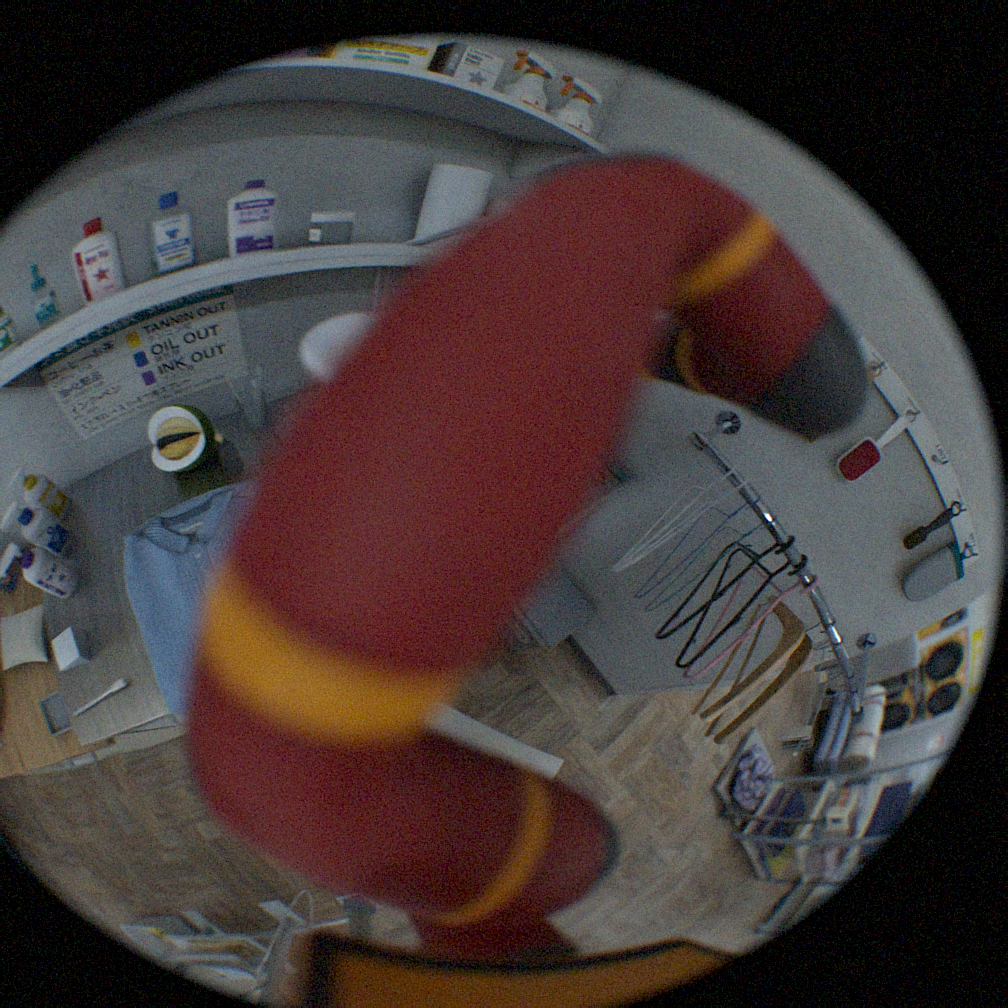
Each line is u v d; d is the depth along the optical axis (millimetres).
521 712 1183
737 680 430
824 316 56
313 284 457
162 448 433
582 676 1309
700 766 1100
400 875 76
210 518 461
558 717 1192
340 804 88
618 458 802
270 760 78
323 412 66
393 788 102
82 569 366
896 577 228
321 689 71
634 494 811
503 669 1271
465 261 56
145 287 198
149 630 338
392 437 60
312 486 65
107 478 463
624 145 197
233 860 576
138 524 440
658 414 642
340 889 73
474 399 58
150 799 617
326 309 526
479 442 60
